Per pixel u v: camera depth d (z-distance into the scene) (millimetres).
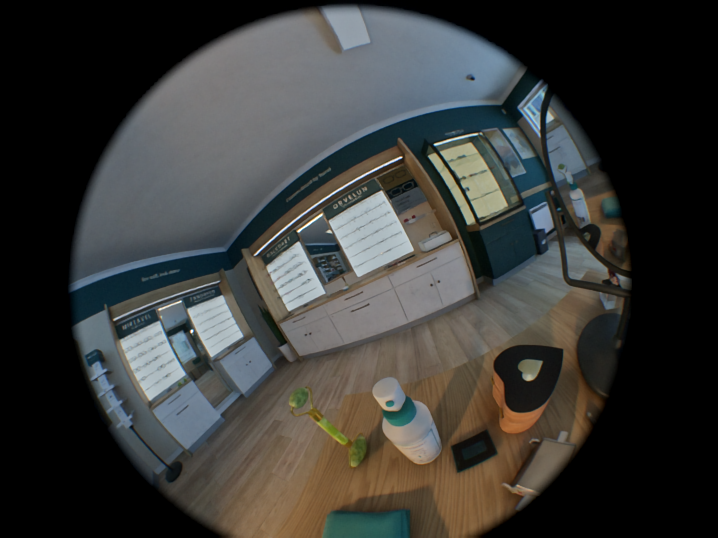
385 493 65
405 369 1196
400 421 82
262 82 389
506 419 63
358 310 1871
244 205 2001
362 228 1947
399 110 1239
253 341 2310
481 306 1319
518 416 51
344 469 114
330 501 64
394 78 652
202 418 926
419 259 1528
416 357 1265
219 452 622
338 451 148
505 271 1320
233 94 358
